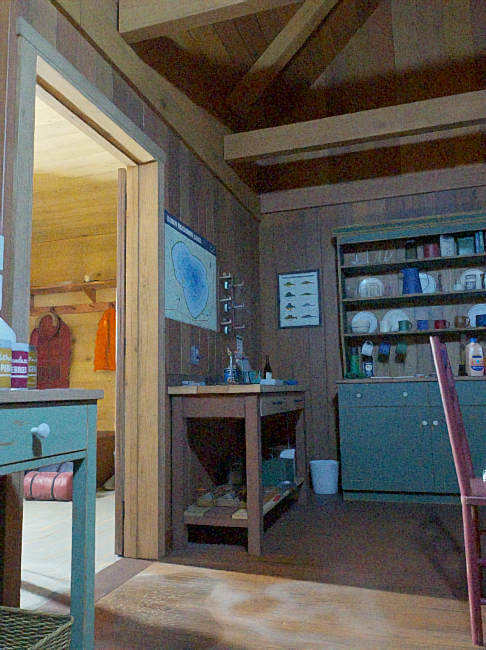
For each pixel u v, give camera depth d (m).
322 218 4.601
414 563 2.435
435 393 3.701
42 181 3.948
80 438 1.339
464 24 4.413
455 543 2.734
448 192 4.299
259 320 4.632
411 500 3.725
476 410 3.608
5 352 1.144
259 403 2.722
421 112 3.451
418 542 2.765
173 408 2.816
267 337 4.633
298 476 3.754
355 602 2.005
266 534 2.981
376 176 4.499
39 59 1.946
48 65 1.982
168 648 1.674
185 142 3.209
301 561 2.497
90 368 5.151
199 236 3.375
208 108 3.692
